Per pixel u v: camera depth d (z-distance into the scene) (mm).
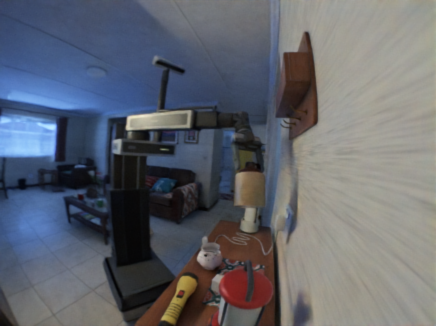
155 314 286
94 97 2785
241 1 755
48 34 813
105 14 807
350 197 164
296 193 473
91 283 944
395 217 80
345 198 176
